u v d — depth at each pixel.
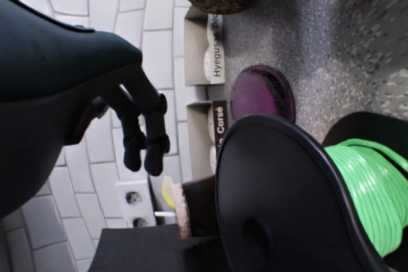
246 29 0.241
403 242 0.079
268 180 0.064
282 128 0.052
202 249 0.246
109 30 0.349
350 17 0.092
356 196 0.054
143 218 0.405
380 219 0.054
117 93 0.110
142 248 0.240
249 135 0.074
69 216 0.366
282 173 0.056
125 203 0.387
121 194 0.382
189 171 0.462
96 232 0.397
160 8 0.381
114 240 0.247
